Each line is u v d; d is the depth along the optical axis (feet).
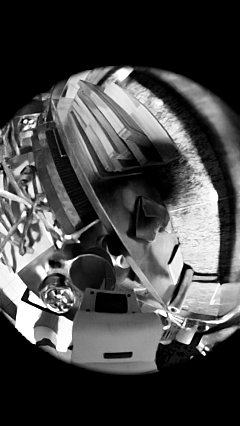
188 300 2.347
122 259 1.814
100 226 1.657
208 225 1.069
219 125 0.194
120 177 0.785
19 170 0.677
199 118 0.357
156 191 1.216
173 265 1.154
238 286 0.305
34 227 0.862
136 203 0.867
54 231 0.986
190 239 1.381
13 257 0.554
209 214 0.998
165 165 1.083
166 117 0.660
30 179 0.836
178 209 1.294
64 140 0.498
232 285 0.450
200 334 6.194
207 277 1.311
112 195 0.691
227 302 0.409
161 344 6.325
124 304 0.311
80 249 1.333
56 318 0.764
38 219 0.917
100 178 0.598
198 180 0.908
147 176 1.132
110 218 0.645
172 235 1.343
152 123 0.336
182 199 1.181
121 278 1.729
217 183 0.752
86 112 0.340
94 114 0.354
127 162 0.560
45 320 0.601
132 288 1.860
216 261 1.157
